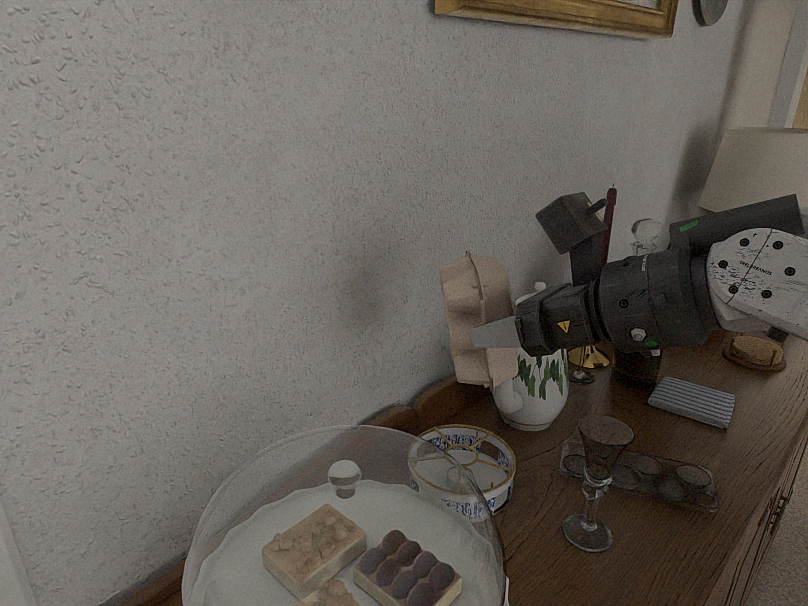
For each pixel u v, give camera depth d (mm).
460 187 837
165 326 556
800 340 1218
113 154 479
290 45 571
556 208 505
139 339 541
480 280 559
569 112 1005
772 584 1632
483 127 837
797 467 1596
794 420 934
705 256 467
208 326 592
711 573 646
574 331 508
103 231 490
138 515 593
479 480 783
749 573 1334
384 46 659
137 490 584
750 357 1103
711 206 1432
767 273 400
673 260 463
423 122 742
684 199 1594
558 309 513
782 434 897
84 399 518
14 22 407
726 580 646
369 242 730
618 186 1244
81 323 498
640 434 896
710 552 674
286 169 608
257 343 644
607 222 1020
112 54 458
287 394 699
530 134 933
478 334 569
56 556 540
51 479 517
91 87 453
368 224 720
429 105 741
